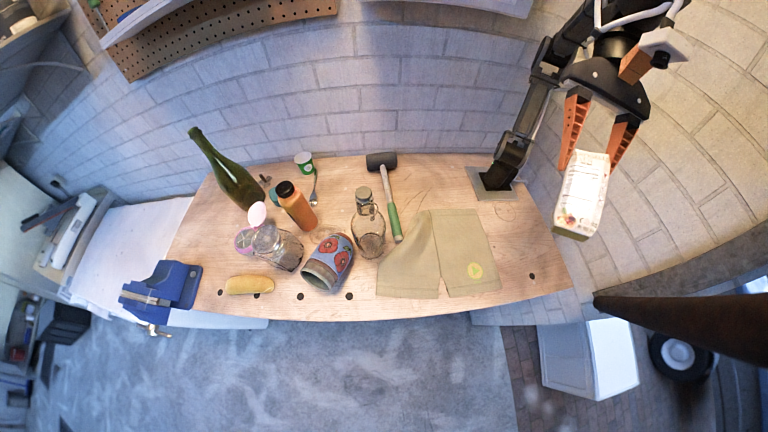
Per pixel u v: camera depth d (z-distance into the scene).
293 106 0.477
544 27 0.294
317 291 0.402
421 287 0.402
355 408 0.828
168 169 0.596
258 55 0.347
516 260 0.430
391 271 0.417
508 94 0.462
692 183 0.139
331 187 0.572
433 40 0.354
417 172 0.602
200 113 0.438
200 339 0.976
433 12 0.303
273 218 0.512
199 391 0.783
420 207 0.525
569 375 0.663
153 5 0.136
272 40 0.326
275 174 0.613
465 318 1.093
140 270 0.432
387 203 0.506
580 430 0.591
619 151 0.142
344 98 0.474
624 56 0.096
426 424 0.770
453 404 0.821
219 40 0.281
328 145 0.611
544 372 0.837
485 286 0.397
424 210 0.513
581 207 0.143
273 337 1.034
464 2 0.230
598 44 0.116
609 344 0.581
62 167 0.383
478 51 0.369
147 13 0.140
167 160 0.557
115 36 0.137
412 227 0.487
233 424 0.708
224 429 0.679
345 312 0.378
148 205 0.595
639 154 0.239
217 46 0.305
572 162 0.161
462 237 0.468
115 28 0.127
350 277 0.420
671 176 0.178
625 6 0.070
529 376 0.855
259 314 0.369
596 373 0.523
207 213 0.527
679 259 0.163
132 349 0.826
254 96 0.433
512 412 0.753
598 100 0.138
